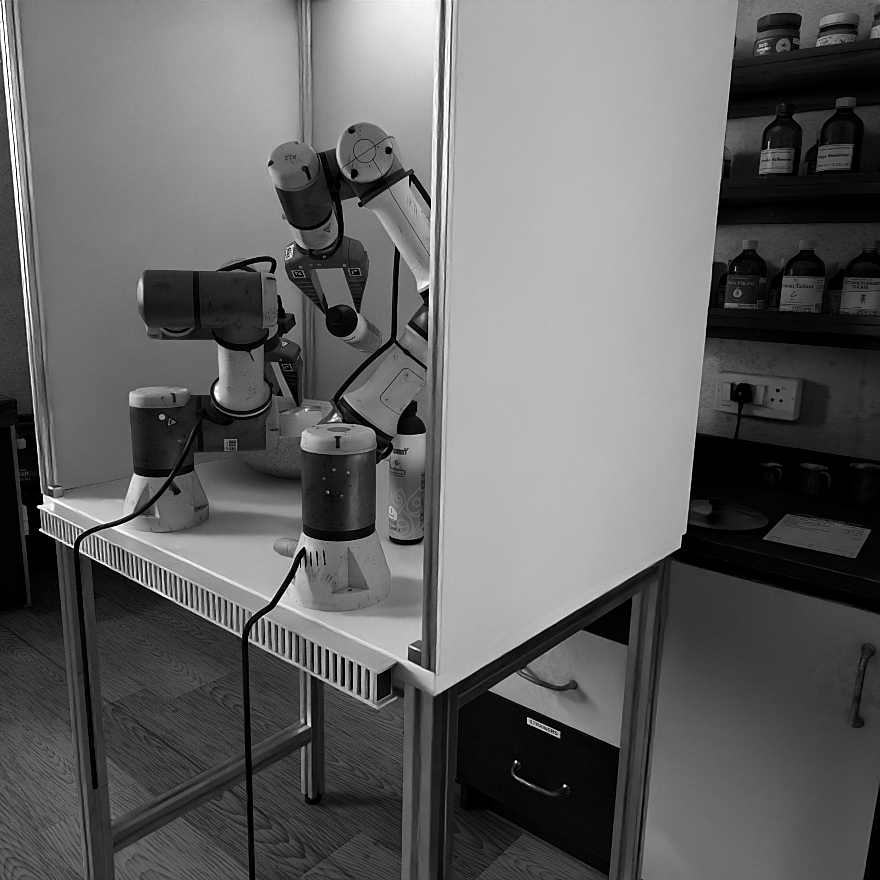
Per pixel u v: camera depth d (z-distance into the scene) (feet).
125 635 9.087
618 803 4.345
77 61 4.188
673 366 3.572
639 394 3.350
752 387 5.844
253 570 3.393
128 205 4.526
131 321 4.652
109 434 4.659
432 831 2.759
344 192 3.224
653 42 2.961
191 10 4.630
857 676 4.022
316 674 2.820
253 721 7.446
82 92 4.232
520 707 5.679
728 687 4.628
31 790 6.402
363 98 5.021
